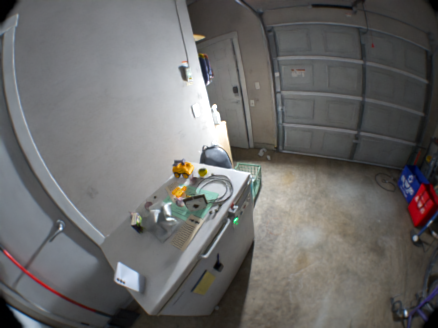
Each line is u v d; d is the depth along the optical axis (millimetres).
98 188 638
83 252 503
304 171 1994
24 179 237
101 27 410
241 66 2053
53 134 381
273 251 1165
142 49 704
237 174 891
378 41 721
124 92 698
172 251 524
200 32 1960
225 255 756
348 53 1124
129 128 780
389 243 675
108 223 688
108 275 621
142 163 898
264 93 2160
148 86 831
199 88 1264
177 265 466
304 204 1524
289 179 1935
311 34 1256
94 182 615
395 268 434
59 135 412
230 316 718
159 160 1020
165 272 440
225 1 1427
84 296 393
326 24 1047
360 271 660
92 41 410
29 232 213
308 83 1706
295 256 1058
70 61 353
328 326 400
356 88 1322
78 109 482
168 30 813
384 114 1208
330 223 1209
